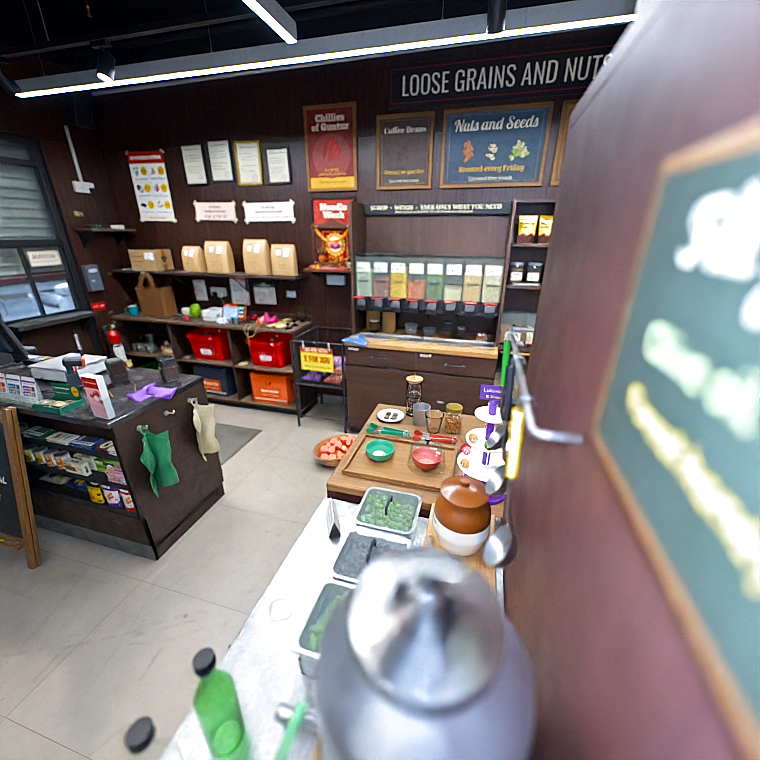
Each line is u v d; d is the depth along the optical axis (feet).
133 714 4.512
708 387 0.561
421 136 8.915
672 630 0.677
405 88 8.612
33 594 5.993
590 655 1.044
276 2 5.028
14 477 6.034
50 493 6.695
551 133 8.229
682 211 0.696
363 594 1.043
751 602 0.436
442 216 9.439
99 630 5.458
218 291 12.080
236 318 11.078
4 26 8.954
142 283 11.771
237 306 11.639
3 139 9.271
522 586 2.165
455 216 9.355
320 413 12.006
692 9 0.864
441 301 9.291
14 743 4.252
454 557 1.168
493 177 8.822
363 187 9.753
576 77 7.710
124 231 11.930
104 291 12.001
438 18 8.022
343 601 1.216
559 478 1.597
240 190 10.717
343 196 9.980
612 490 1.018
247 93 9.690
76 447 5.939
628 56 1.295
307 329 11.380
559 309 1.986
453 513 2.972
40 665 5.016
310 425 11.260
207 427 7.189
